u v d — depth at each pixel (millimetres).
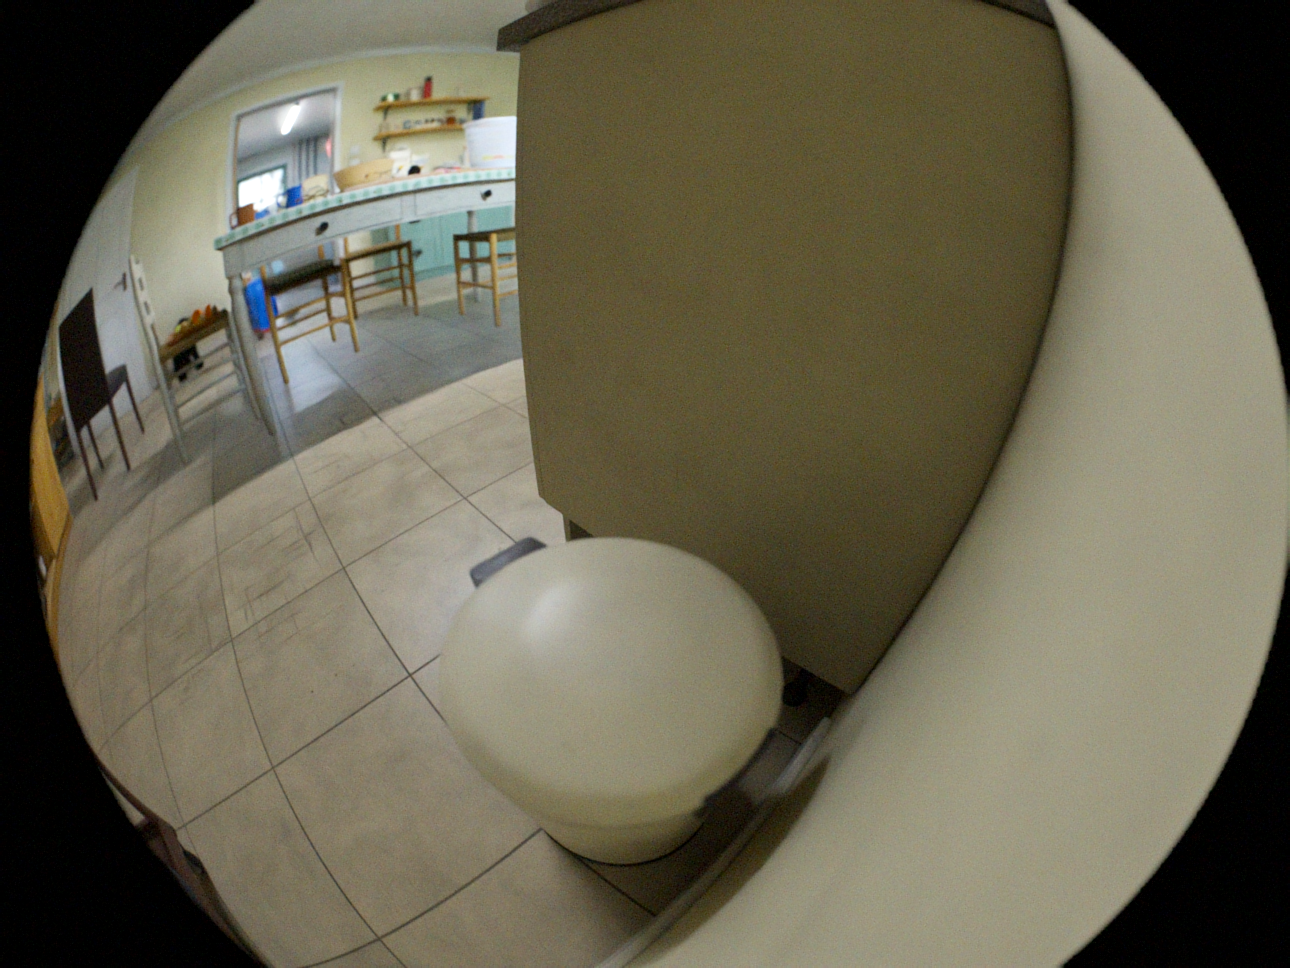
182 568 667
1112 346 87
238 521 840
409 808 439
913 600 380
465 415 1304
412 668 630
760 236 327
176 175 1050
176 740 337
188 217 1416
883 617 412
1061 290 180
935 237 240
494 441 1190
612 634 287
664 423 496
